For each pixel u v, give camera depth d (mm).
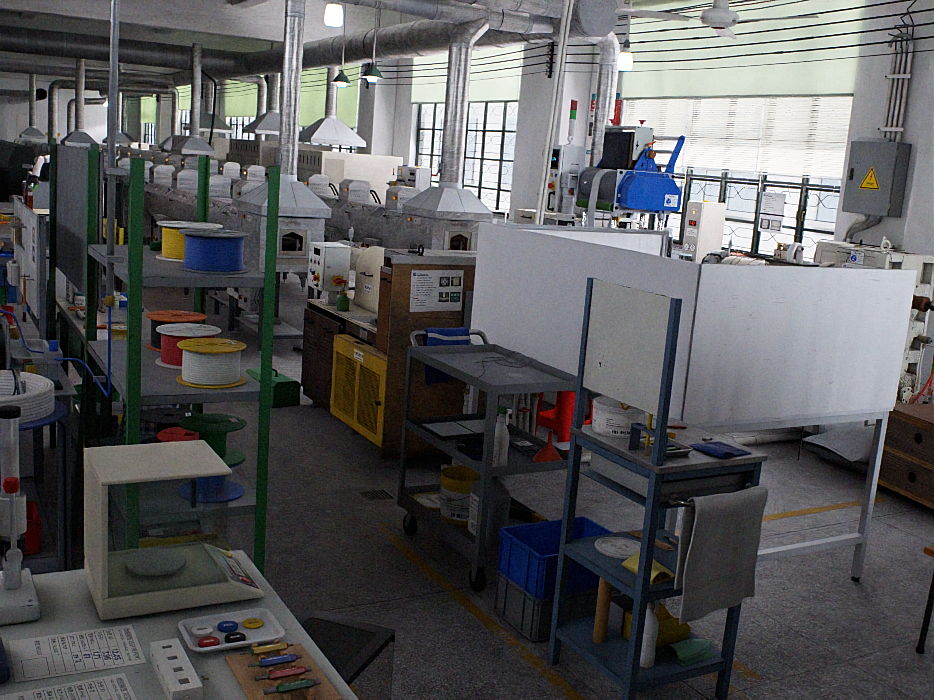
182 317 3577
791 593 4068
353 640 2500
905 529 4950
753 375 3643
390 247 8999
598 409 3119
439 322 5176
